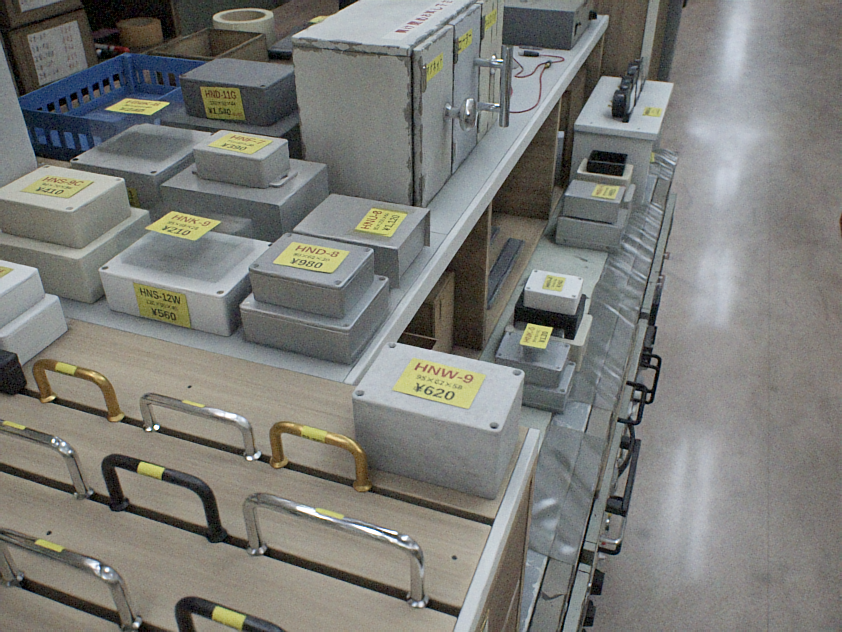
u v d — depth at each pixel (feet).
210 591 1.411
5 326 1.928
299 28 4.575
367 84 2.433
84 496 1.595
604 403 3.093
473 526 1.529
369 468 1.662
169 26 6.979
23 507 1.579
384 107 2.454
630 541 5.576
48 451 1.712
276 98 2.791
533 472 1.786
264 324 1.985
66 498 1.598
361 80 2.433
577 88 4.833
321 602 1.390
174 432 1.774
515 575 1.865
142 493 1.608
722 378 7.094
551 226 4.313
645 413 6.708
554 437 2.920
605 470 3.160
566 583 2.397
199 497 1.449
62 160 3.136
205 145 2.374
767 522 5.710
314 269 1.935
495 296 3.655
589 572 2.752
